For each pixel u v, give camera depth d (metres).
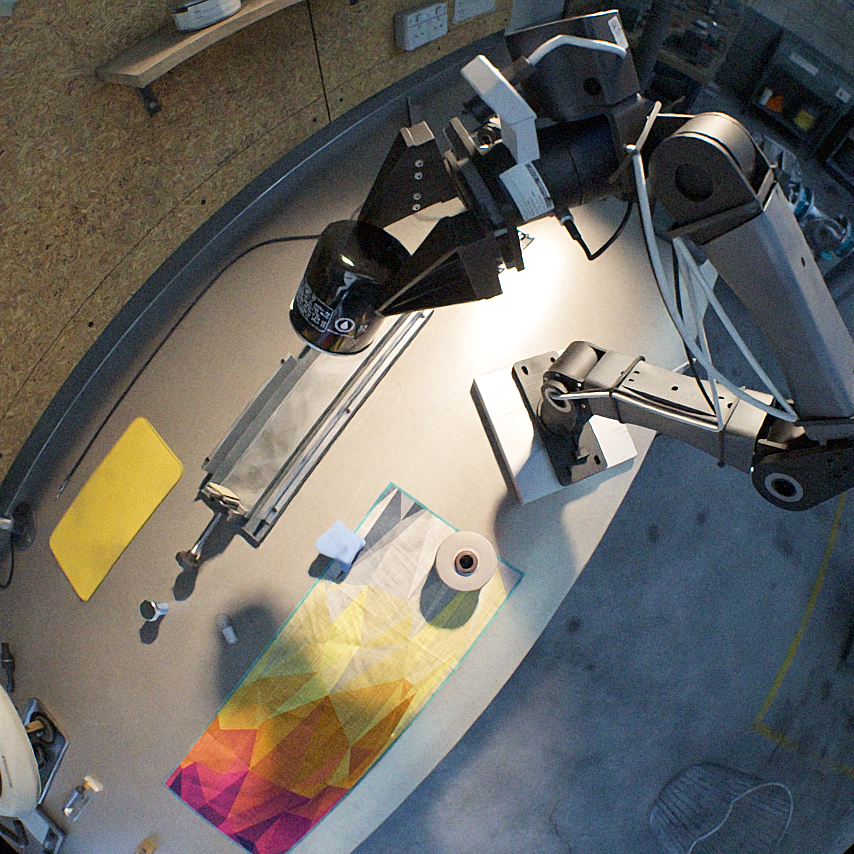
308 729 0.458
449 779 1.127
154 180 0.501
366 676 0.487
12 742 0.180
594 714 1.201
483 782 1.122
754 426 0.285
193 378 0.617
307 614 0.512
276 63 0.527
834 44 1.533
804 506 0.254
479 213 0.219
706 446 0.333
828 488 0.221
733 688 1.195
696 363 1.637
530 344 0.639
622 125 0.194
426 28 0.678
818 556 1.352
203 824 0.387
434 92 0.871
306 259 0.689
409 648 0.500
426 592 0.525
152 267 0.605
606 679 1.244
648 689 1.222
